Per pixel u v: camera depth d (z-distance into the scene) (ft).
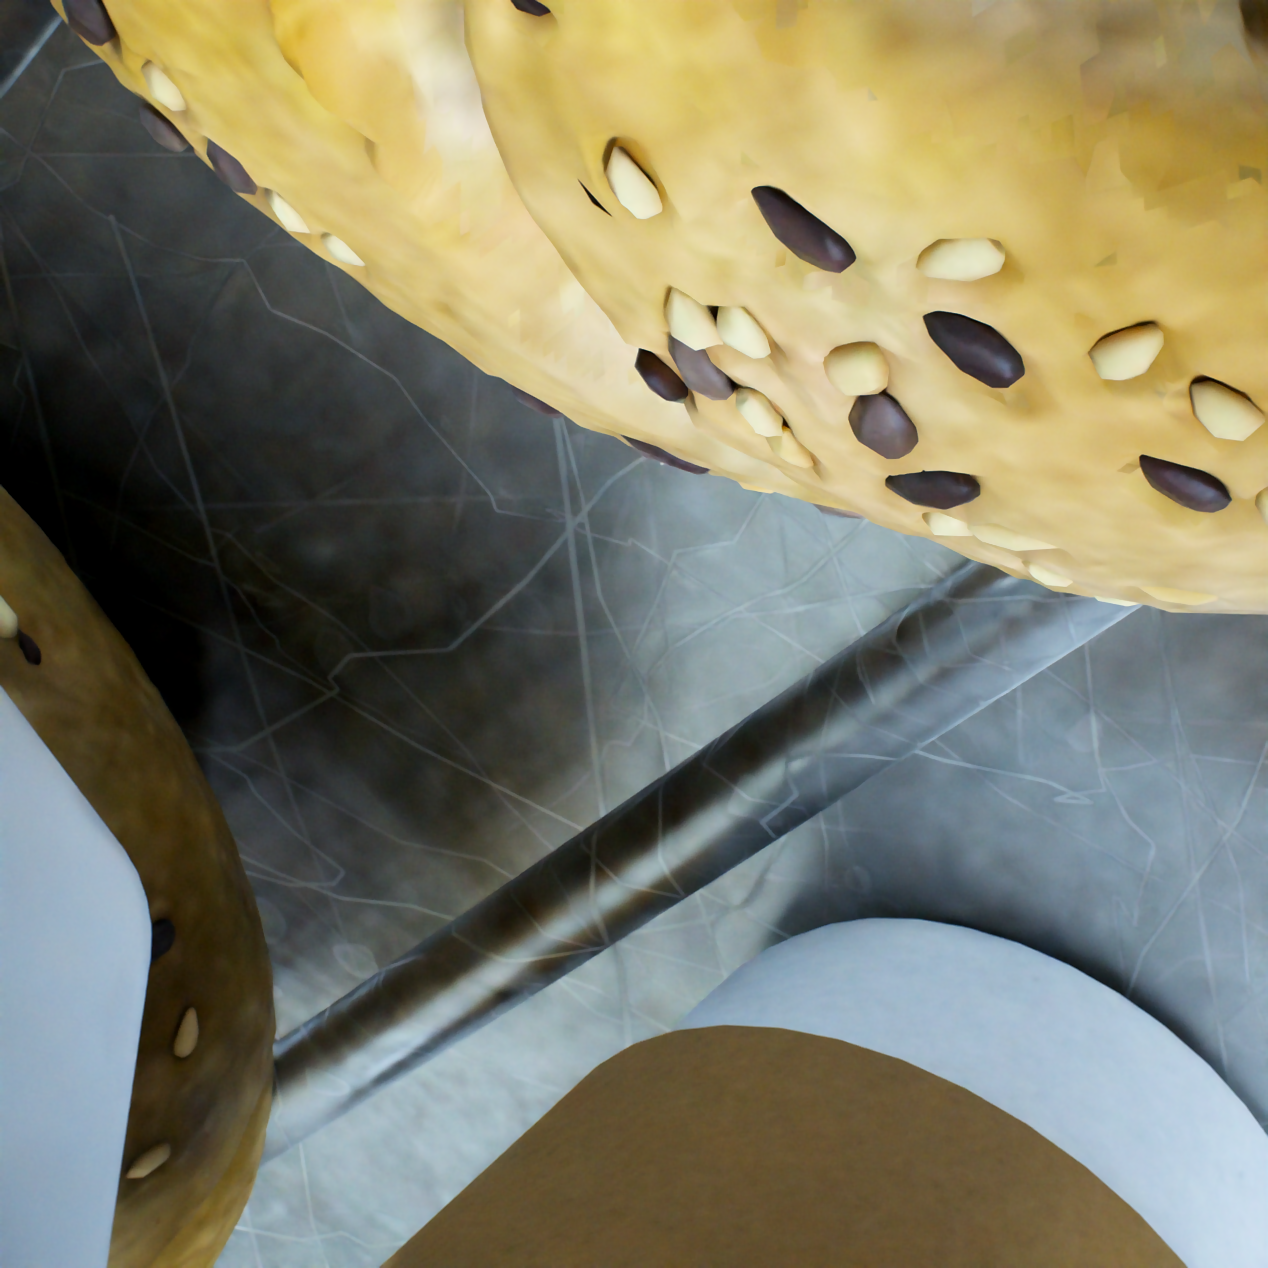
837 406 0.401
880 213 0.369
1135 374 0.377
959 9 0.357
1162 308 0.368
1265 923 0.647
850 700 0.662
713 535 0.666
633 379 0.447
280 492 0.725
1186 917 0.657
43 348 0.739
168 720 0.722
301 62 0.403
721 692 0.689
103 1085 0.269
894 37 0.357
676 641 0.688
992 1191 0.613
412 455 0.698
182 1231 0.743
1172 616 0.618
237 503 0.734
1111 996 0.666
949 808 0.674
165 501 0.746
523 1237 0.606
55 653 0.687
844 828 0.693
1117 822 0.653
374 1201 0.857
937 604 0.640
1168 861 0.652
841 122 0.361
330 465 0.712
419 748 0.748
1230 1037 0.669
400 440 0.697
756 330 0.395
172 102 0.437
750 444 0.429
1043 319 0.375
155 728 0.705
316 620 0.742
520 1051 0.790
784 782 0.683
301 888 0.799
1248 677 0.616
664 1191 0.608
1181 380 0.377
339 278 0.680
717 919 0.729
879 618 0.655
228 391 0.716
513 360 0.449
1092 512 0.404
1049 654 0.632
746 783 0.689
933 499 0.412
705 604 0.678
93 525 0.764
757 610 0.671
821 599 0.661
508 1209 0.619
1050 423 0.388
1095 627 0.623
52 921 0.268
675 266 0.391
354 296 0.681
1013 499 0.406
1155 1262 0.621
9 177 0.714
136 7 0.419
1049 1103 0.639
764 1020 0.663
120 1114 0.271
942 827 0.678
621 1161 0.620
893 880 0.694
